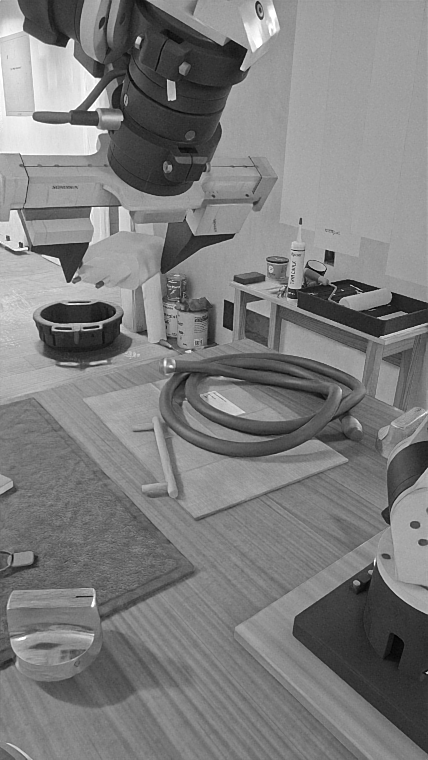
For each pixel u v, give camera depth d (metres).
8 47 4.569
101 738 0.364
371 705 0.378
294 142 2.286
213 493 0.603
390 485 0.370
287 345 2.608
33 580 0.482
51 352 2.865
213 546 0.534
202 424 0.734
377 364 1.886
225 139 2.609
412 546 0.349
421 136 1.847
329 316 1.959
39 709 0.381
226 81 0.283
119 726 0.372
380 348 1.863
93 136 3.851
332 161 2.159
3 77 4.796
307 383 0.812
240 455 0.658
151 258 0.433
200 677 0.408
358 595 0.447
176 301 3.038
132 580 0.486
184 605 0.468
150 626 0.448
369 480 0.638
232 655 0.426
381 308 2.034
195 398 0.763
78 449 0.670
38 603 0.390
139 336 3.102
